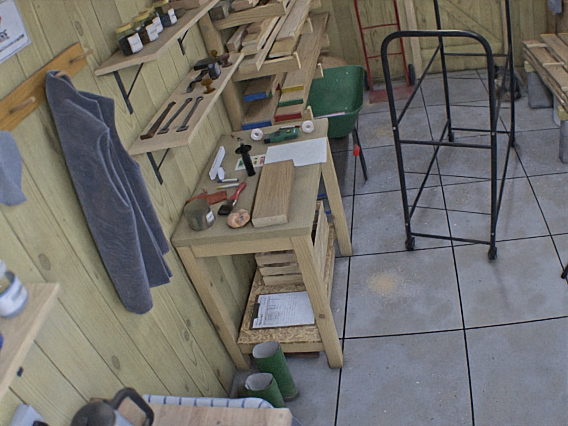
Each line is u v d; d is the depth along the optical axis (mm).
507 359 2025
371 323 2420
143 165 1749
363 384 2147
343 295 2621
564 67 3004
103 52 1527
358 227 3036
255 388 1954
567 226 2552
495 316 2234
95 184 1276
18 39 1119
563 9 3441
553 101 3569
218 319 2148
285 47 2550
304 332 2201
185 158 2096
